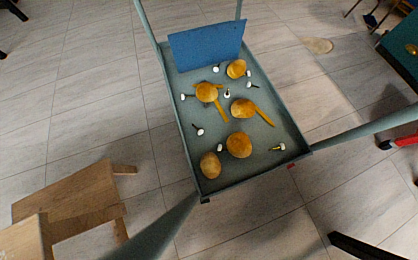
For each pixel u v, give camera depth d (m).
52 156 0.687
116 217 0.393
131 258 0.062
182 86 0.563
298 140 0.477
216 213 0.599
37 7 1.307
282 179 0.651
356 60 0.954
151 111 0.789
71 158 0.685
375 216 0.576
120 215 0.413
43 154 0.691
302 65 0.922
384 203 0.595
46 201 0.406
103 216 0.350
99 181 0.435
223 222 0.585
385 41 0.886
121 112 0.787
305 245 0.545
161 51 0.640
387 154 0.687
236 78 0.554
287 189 0.633
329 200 0.610
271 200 0.617
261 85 0.565
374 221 0.568
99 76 0.892
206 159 0.378
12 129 0.747
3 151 0.693
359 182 0.637
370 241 0.538
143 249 0.072
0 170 0.651
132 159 0.687
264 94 0.548
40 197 0.410
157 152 0.701
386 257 0.336
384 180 0.636
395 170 0.653
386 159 0.677
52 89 0.858
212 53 0.548
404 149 0.696
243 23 0.469
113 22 1.122
